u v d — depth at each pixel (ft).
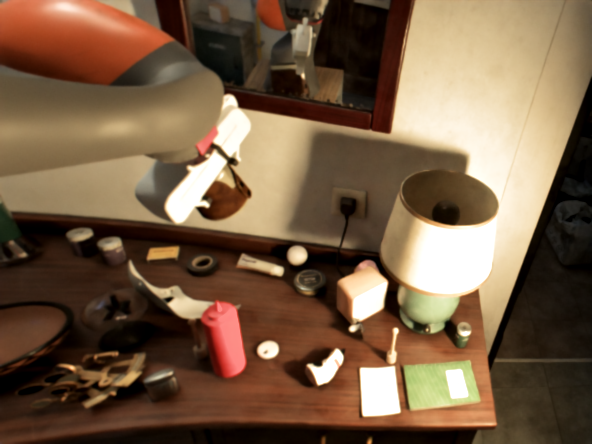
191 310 2.478
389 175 3.187
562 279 8.322
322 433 2.434
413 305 2.934
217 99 1.434
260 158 2.839
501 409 4.861
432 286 2.612
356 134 2.943
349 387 2.534
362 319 3.014
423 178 2.942
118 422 1.926
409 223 2.501
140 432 1.954
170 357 2.244
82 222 2.655
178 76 1.254
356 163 3.064
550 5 2.784
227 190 2.087
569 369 5.736
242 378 2.303
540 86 3.094
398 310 3.232
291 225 3.201
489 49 2.854
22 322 2.084
